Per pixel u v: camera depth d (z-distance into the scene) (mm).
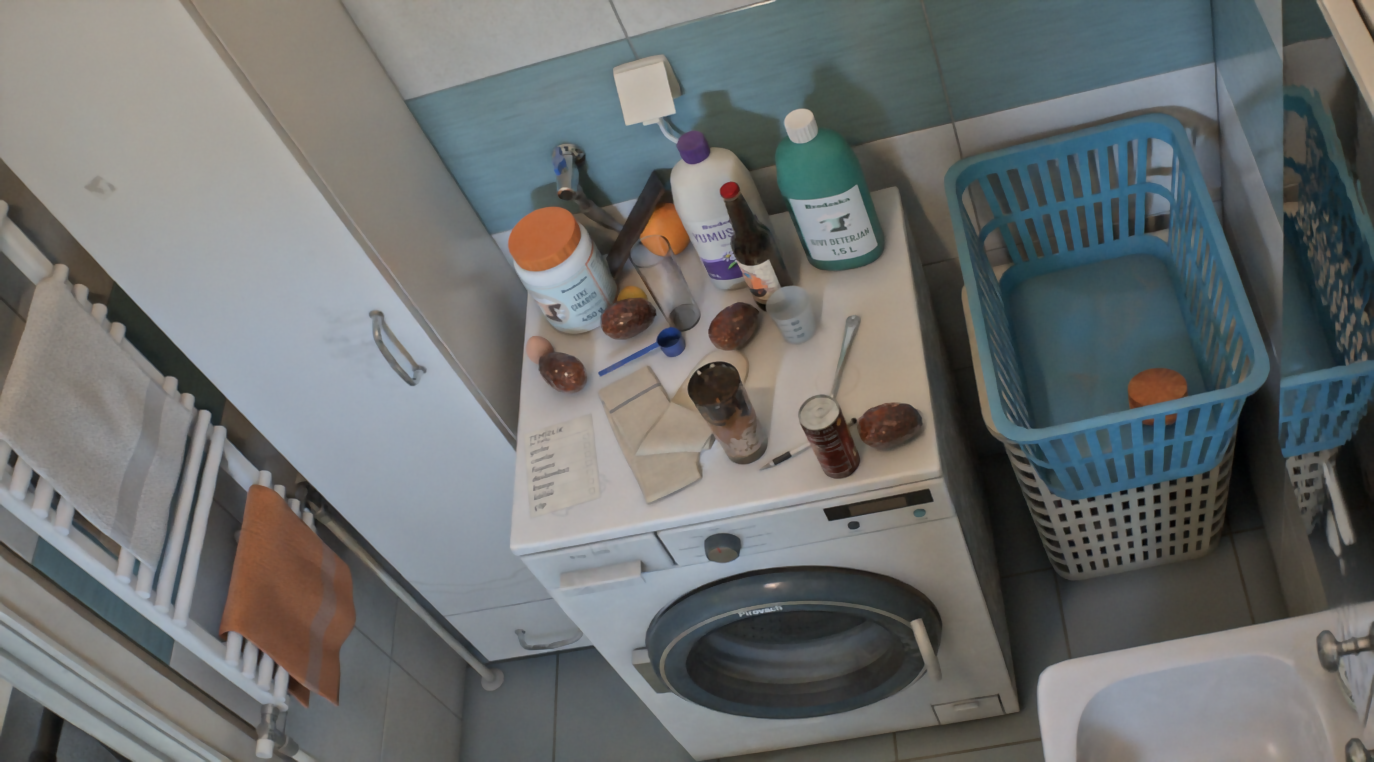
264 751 1970
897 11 1888
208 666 1999
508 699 2764
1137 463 1866
